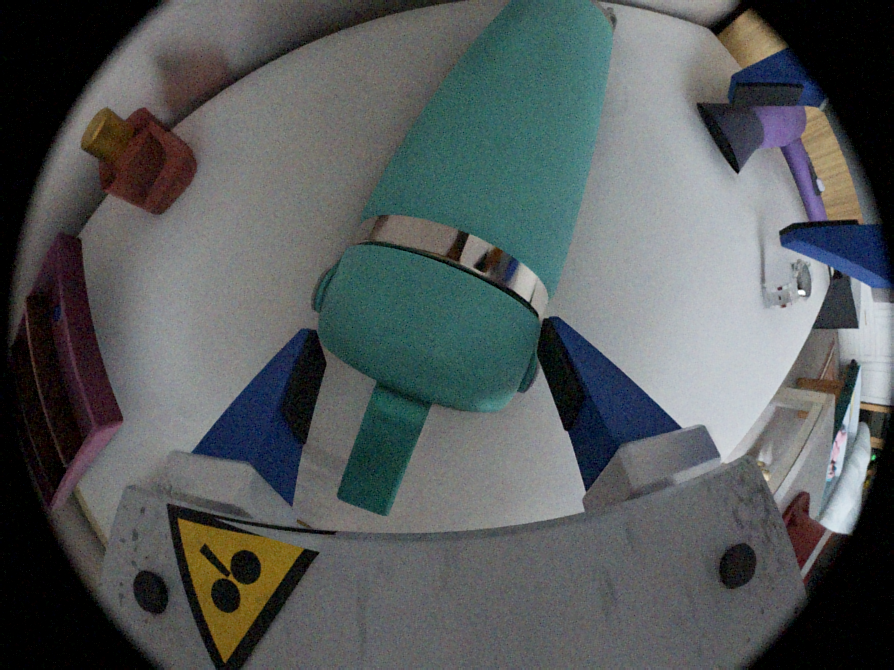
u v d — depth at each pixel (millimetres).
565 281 169
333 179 155
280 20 125
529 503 170
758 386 194
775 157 204
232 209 148
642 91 177
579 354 82
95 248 131
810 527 161
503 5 163
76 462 74
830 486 644
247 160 148
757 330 192
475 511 167
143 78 86
